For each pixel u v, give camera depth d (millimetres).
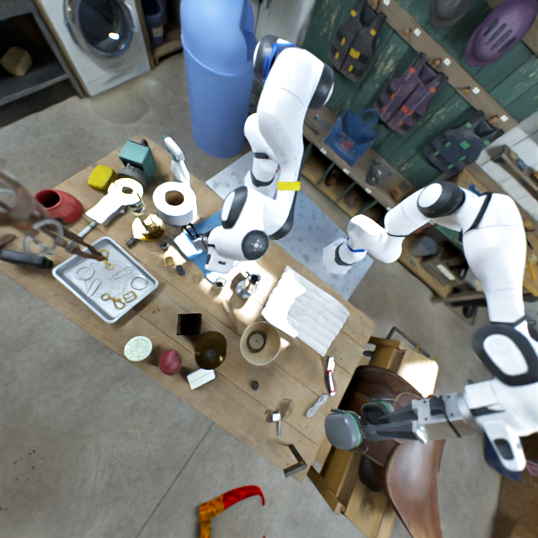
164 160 1044
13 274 763
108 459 1282
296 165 554
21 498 1142
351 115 1834
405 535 1685
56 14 1352
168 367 775
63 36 1439
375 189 1920
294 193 577
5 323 1297
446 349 2293
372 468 866
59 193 797
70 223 852
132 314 841
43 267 771
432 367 1090
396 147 1918
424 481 841
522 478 1984
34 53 1570
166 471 1349
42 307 1369
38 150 1591
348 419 609
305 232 1235
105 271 847
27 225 353
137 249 906
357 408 1050
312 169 2266
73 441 1257
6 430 1188
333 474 993
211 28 1179
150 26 1888
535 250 1757
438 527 788
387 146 1954
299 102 488
